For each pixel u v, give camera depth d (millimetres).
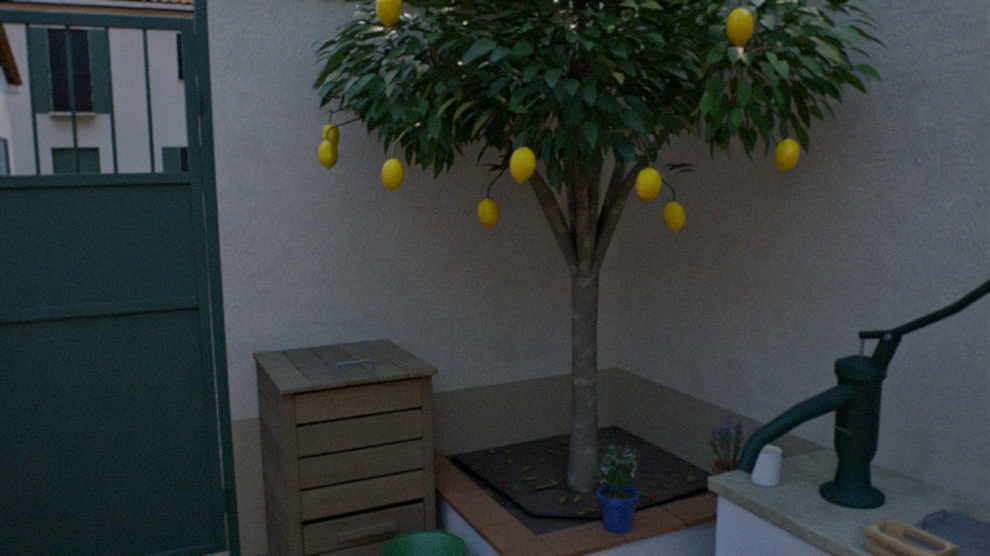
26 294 2514
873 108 2241
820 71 1959
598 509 2694
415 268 3077
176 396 2762
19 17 2391
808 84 2222
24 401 2550
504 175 3193
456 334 3191
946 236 2065
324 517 2522
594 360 2785
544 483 2924
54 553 2647
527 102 2194
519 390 3354
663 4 2006
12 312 2489
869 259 2294
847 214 2354
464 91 2314
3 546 2574
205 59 2645
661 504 2724
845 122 2334
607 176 3409
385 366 2618
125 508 2733
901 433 2234
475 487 2734
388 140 2401
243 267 2790
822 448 2506
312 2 2774
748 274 2757
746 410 2815
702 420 3041
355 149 2912
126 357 2673
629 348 3456
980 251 1982
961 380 2054
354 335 3003
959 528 1856
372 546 2584
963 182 2010
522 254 3276
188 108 2643
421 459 2625
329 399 2458
